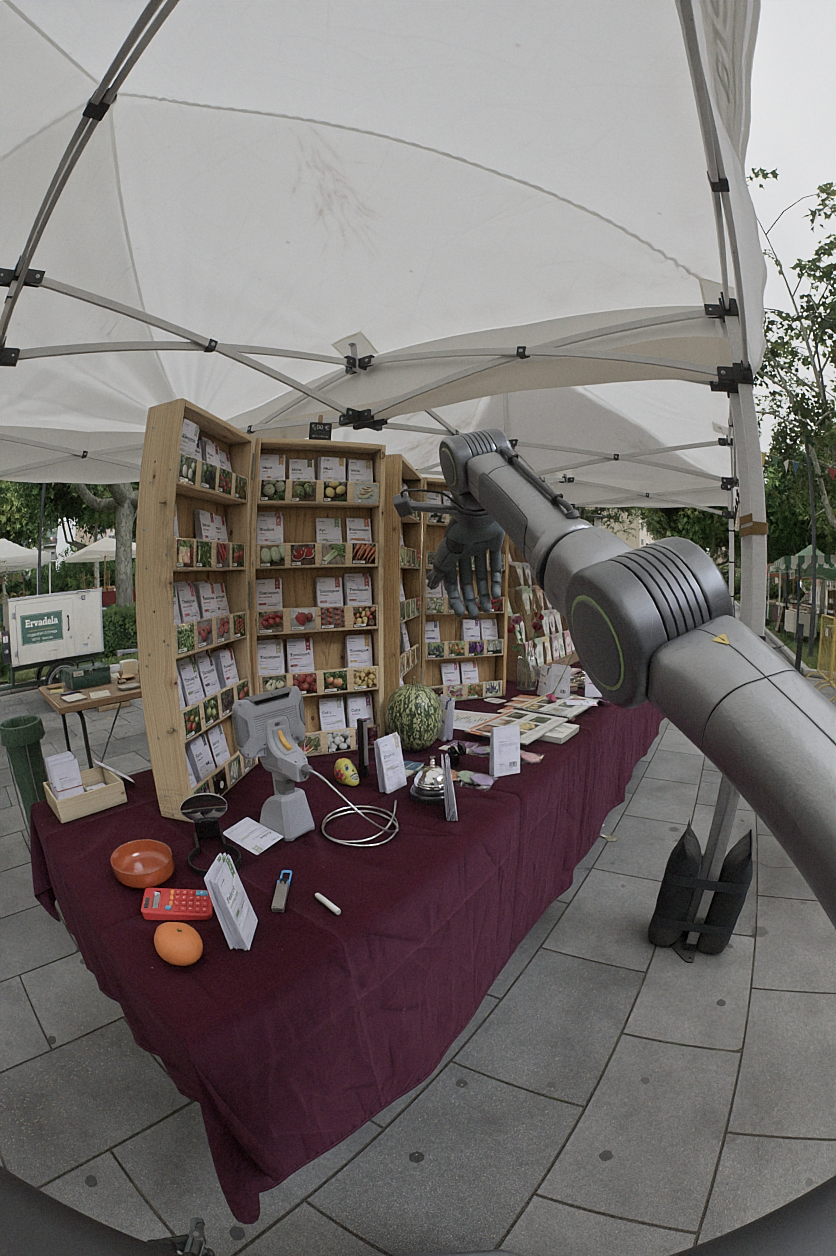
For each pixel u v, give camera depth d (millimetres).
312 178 870
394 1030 689
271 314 1534
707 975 1222
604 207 830
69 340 1299
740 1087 724
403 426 2111
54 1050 679
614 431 3491
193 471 831
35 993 848
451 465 547
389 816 982
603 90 373
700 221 697
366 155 788
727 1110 664
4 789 2133
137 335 1556
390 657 1480
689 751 3435
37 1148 363
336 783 1136
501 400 3580
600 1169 595
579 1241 405
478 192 893
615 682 330
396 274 1292
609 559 337
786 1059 753
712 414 2210
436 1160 668
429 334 1614
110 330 1403
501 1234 449
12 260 731
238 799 1008
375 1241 426
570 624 377
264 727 840
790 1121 544
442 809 1019
